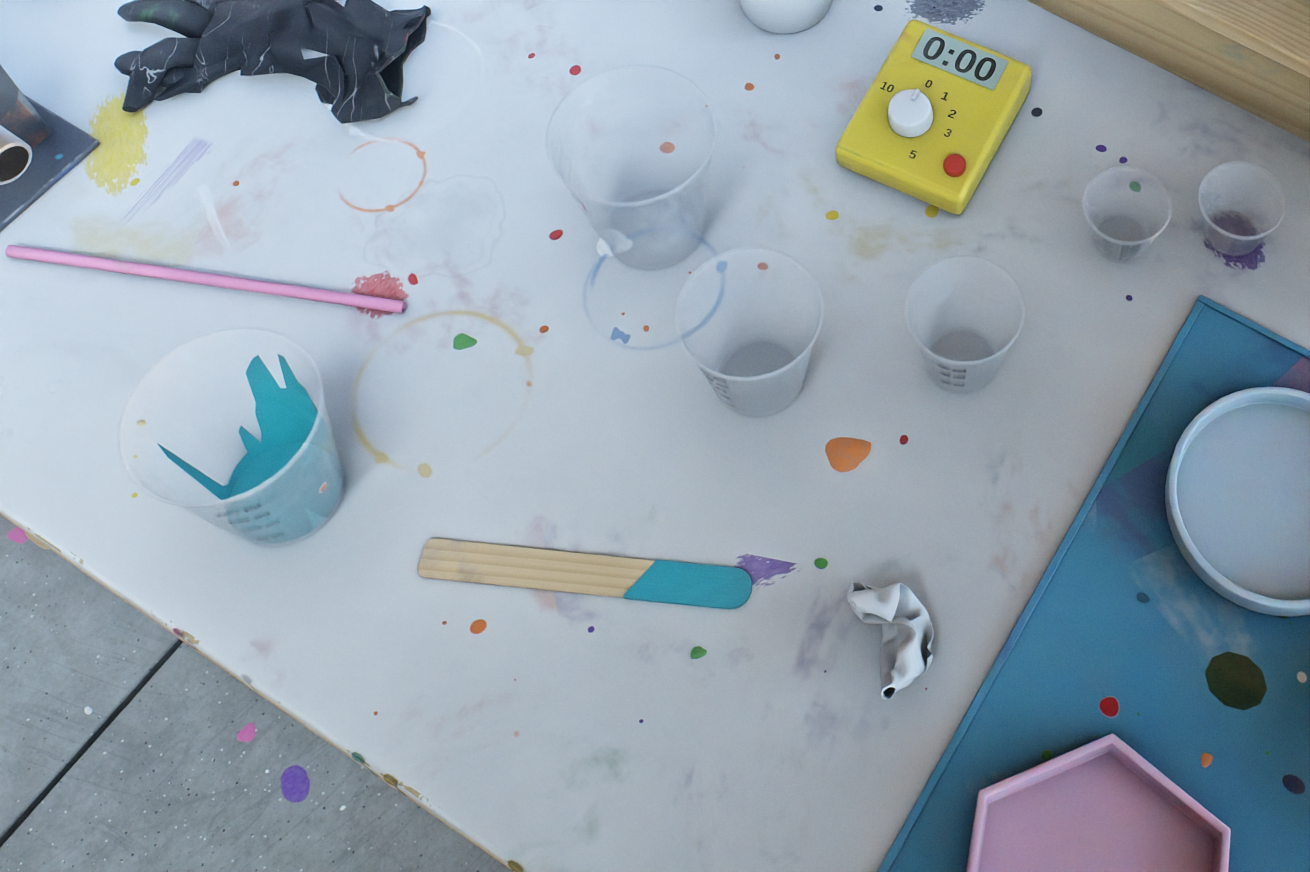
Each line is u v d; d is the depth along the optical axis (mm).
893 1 945
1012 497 779
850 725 712
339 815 1465
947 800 697
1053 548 766
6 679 1505
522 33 909
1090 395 813
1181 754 716
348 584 728
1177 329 838
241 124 859
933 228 860
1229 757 717
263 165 846
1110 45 941
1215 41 891
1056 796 699
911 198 870
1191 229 874
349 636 715
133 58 858
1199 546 768
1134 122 911
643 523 756
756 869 676
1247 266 864
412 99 866
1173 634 746
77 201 825
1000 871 680
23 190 822
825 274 839
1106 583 757
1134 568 762
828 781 698
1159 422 806
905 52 891
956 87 882
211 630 712
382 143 860
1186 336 835
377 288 812
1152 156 899
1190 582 761
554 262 829
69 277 801
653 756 698
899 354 817
